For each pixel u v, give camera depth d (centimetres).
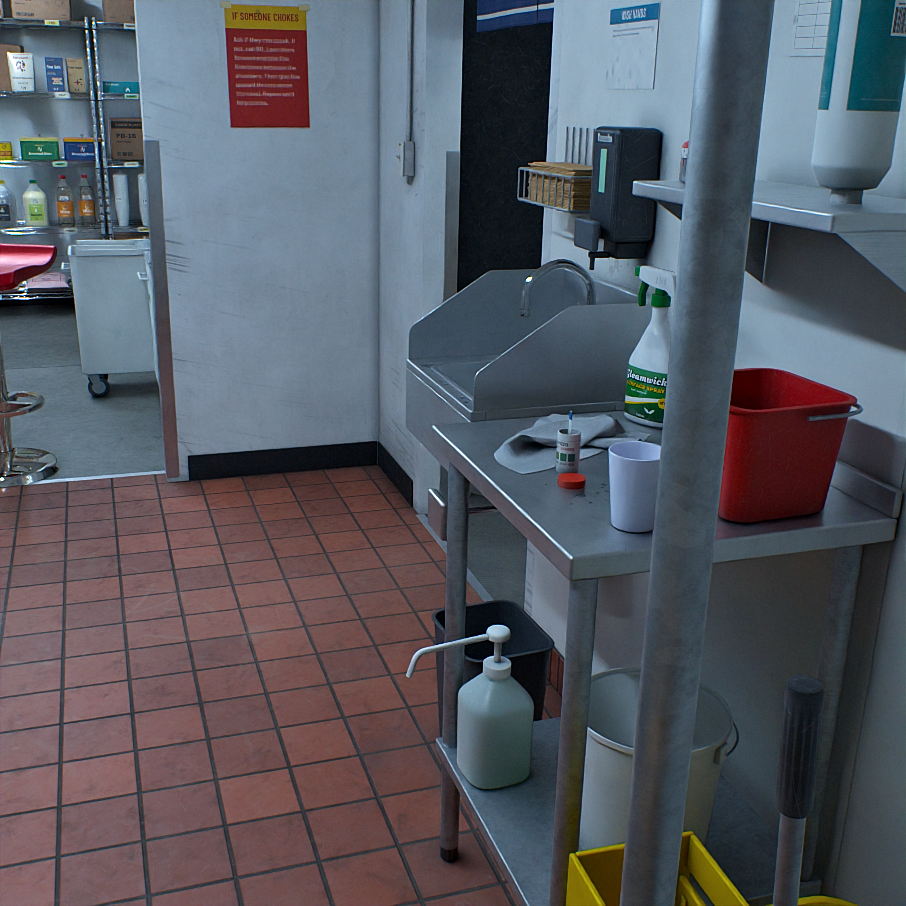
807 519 145.0
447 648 180.3
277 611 305.6
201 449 404.6
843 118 126.3
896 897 153.7
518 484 155.5
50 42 680.4
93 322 498.2
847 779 162.0
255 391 404.3
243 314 393.8
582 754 144.4
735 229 38.5
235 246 385.2
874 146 126.4
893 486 147.3
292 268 394.3
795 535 141.3
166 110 363.7
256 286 392.1
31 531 356.3
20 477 397.2
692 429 40.9
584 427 173.8
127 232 724.1
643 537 137.7
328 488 402.0
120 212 687.0
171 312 385.2
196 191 375.0
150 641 287.2
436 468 375.4
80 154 671.2
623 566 133.9
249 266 389.0
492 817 179.8
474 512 239.6
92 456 430.5
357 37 376.3
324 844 211.1
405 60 350.7
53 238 717.0
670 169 196.9
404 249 369.6
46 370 559.5
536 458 166.5
